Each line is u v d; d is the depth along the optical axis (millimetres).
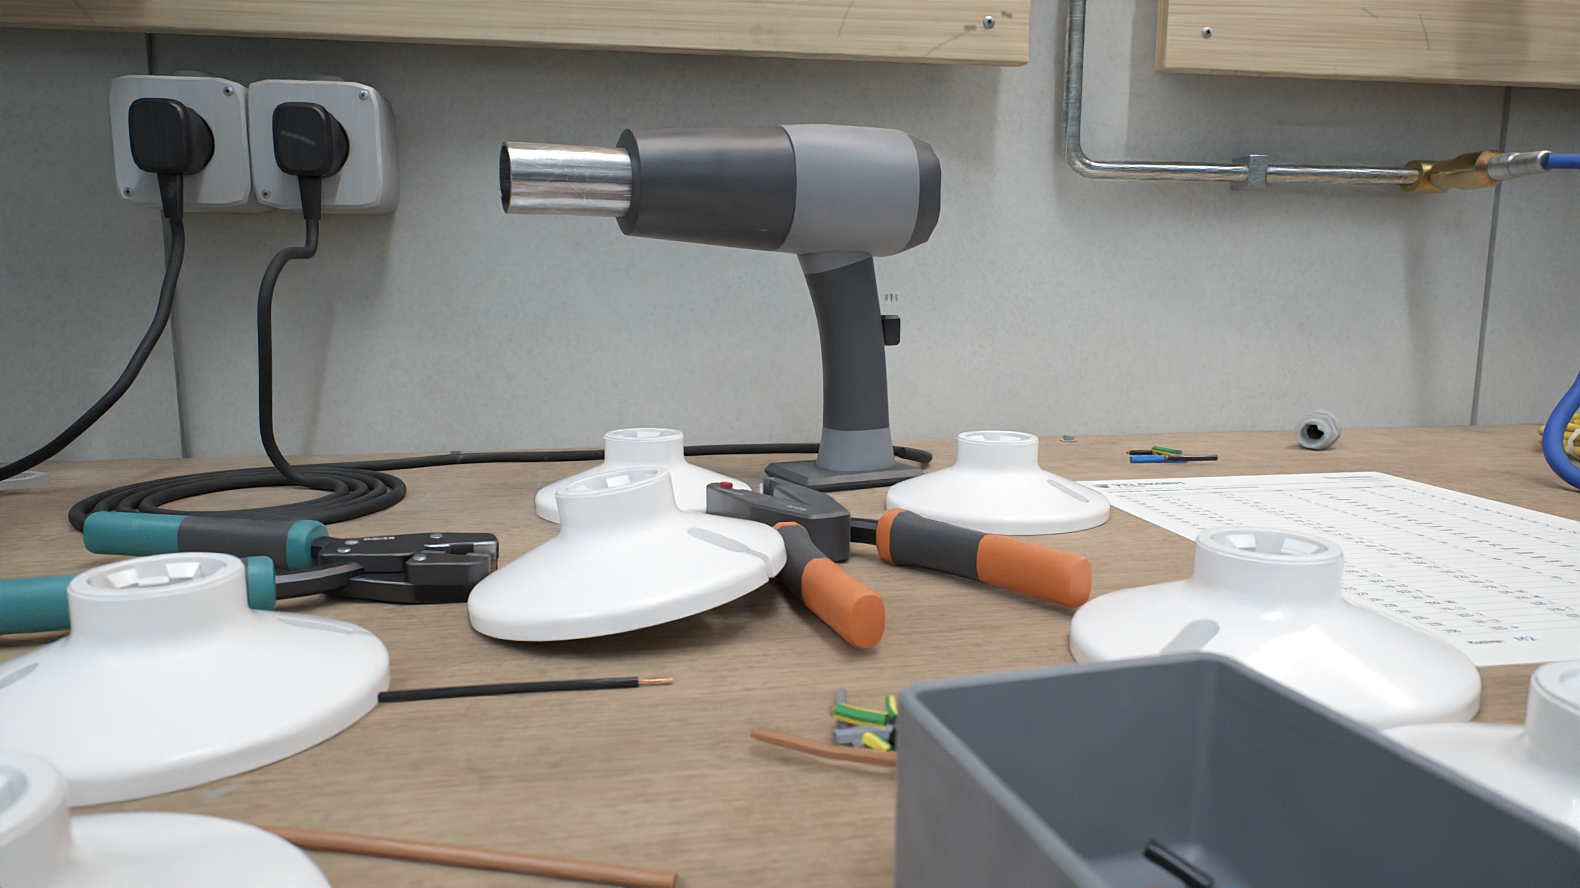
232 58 658
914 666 313
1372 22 730
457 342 707
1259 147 787
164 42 650
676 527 353
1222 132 780
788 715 277
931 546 404
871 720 260
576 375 725
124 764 231
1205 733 201
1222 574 302
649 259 721
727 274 732
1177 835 204
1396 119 803
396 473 628
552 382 723
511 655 321
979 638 337
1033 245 768
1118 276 783
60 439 553
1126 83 761
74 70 643
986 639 337
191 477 579
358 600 377
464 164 691
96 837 174
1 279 654
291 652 279
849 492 573
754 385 748
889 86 732
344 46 668
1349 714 261
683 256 725
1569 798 190
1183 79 768
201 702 250
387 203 658
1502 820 142
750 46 659
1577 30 759
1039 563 365
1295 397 825
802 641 334
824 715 277
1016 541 380
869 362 586
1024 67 746
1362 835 166
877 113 733
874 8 669
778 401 752
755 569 336
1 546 453
